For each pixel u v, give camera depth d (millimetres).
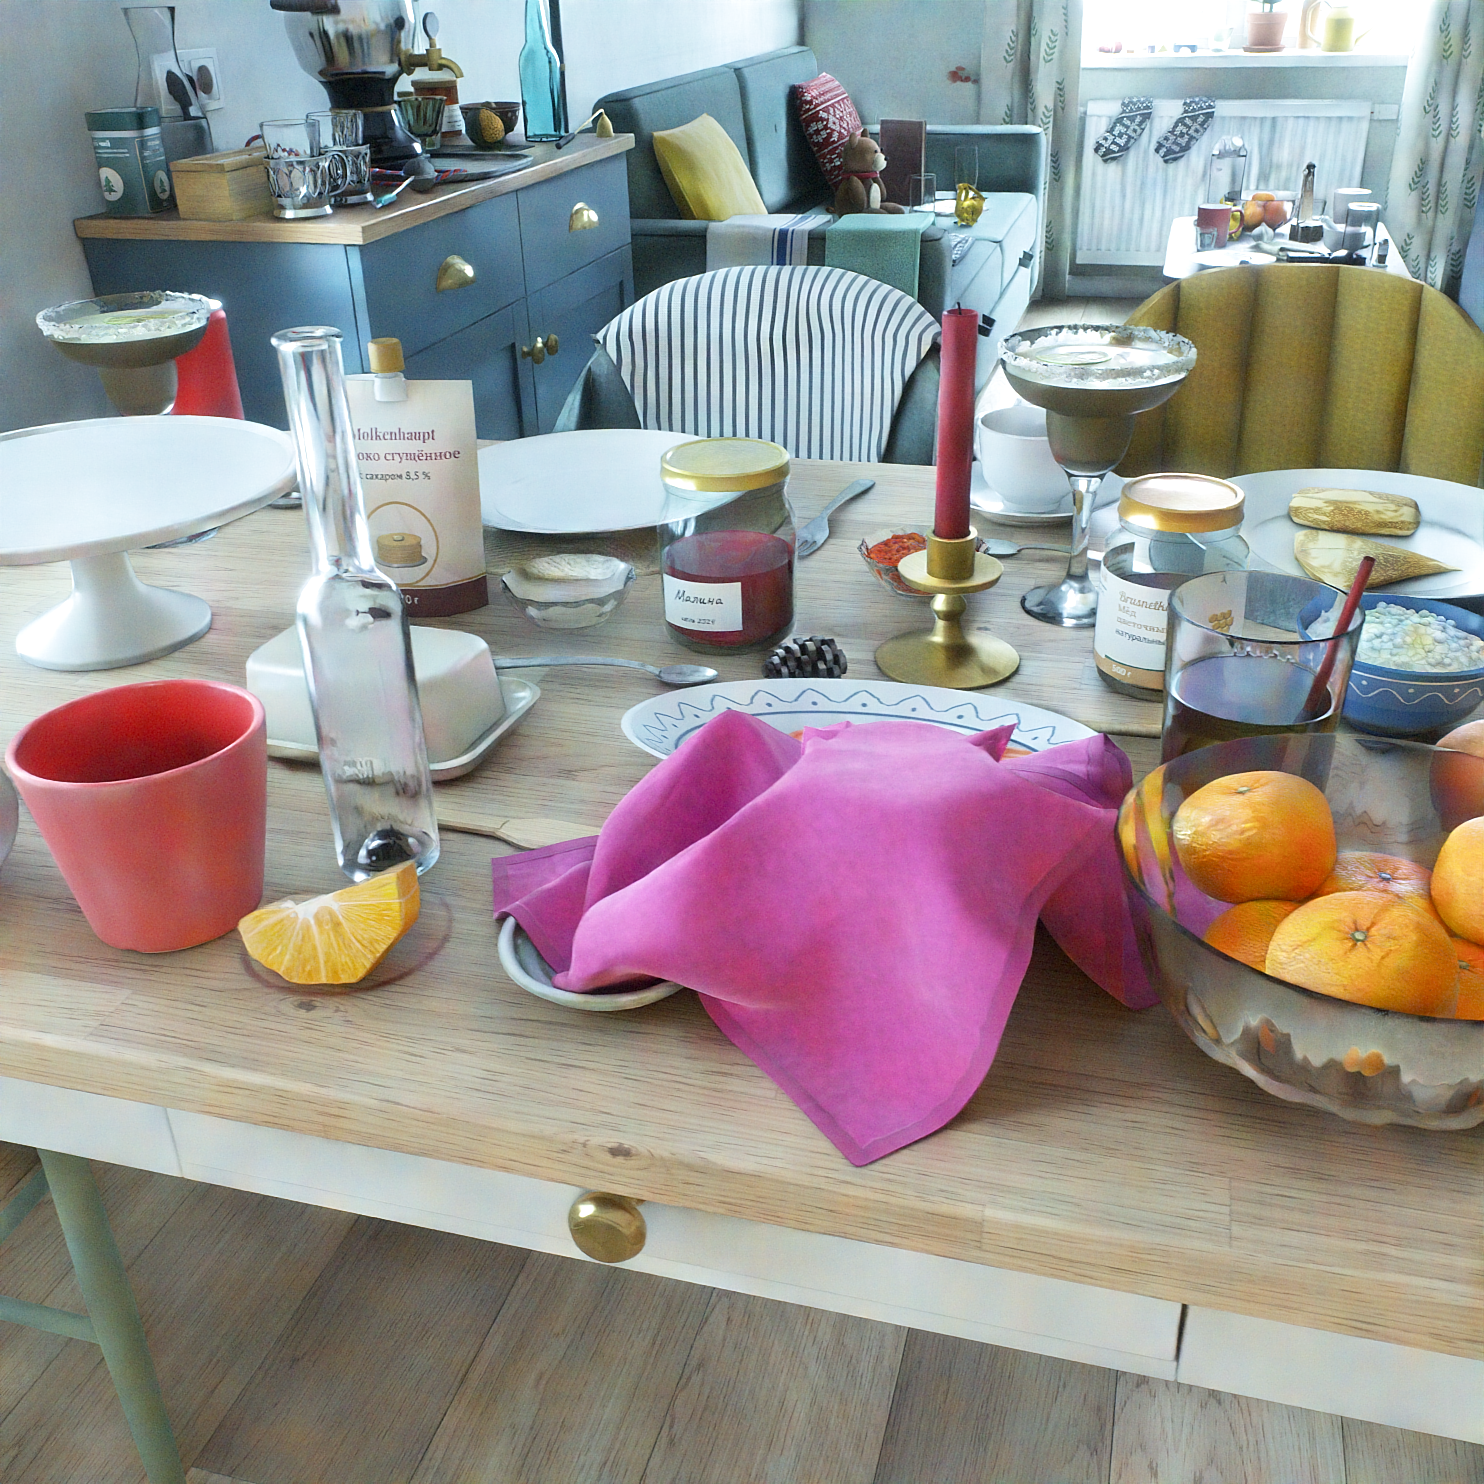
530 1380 1366
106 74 1980
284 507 1228
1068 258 5236
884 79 5311
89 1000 652
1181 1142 559
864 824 566
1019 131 4684
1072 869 579
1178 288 1571
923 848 557
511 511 1182
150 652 969
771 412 1605
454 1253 1502
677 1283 1461
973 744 604
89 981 665
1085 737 783
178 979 664
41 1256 1512
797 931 584
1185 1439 1295
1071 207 5160
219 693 710
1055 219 5258
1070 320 5111
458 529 1001
